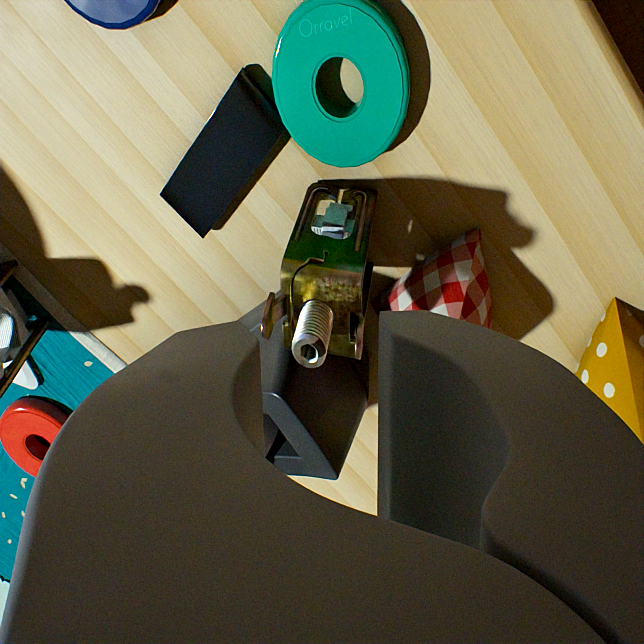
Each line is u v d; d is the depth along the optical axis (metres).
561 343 0.287
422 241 0.271
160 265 0.304
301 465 0.275
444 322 0.117
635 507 0.058
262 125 0.247
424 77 0.234
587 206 0.249
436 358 0.095
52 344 0.348
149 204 0.286
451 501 0.094
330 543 0.054
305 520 0.057
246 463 0.065
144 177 0.279
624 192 0.244
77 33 0.249
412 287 0.266
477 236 0.260
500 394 0.078
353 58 0.225
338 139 0.243
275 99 0.240
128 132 0.269
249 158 0.256
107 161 0.278
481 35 0.222
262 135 0.250
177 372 0.090
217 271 0.300
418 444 0.104
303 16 0.220
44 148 0.280
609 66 0.220
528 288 0.274
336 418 0.265
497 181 0.250
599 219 0.251
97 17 0.234
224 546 0.054
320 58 0.227
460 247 0.260
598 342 0.271
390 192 0.262
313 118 0.240
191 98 0.255
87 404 0.079
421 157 0.251
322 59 0.228
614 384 0.260
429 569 0.051
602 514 0.057
